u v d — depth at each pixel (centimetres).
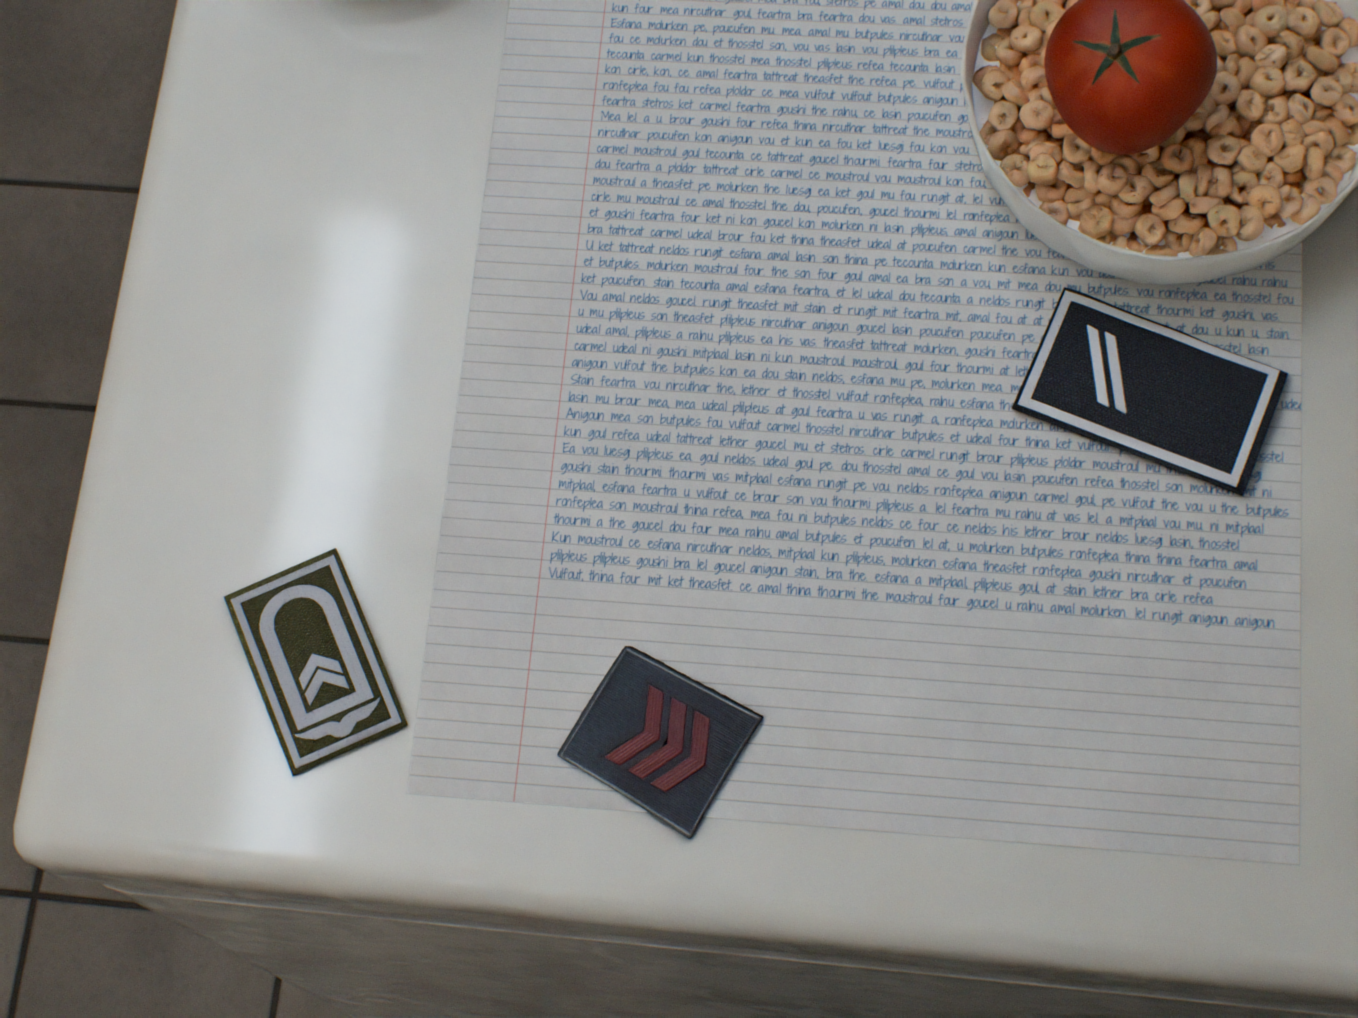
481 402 94.4
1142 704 88.1
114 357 96.7
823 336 94.1
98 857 89.9
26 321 193.2
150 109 198.9
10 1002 174.6
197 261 97.6
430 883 88.3
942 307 94.1
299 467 94.2
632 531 92.1
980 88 93.9
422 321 95.9
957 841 87.0
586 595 91.4
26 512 187.5
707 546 91.6
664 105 98.2
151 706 91.4
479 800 89.0
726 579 91.1
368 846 88.8
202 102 100.1
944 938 86.1
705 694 89.3
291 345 96.0
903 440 92.4
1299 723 87.4
